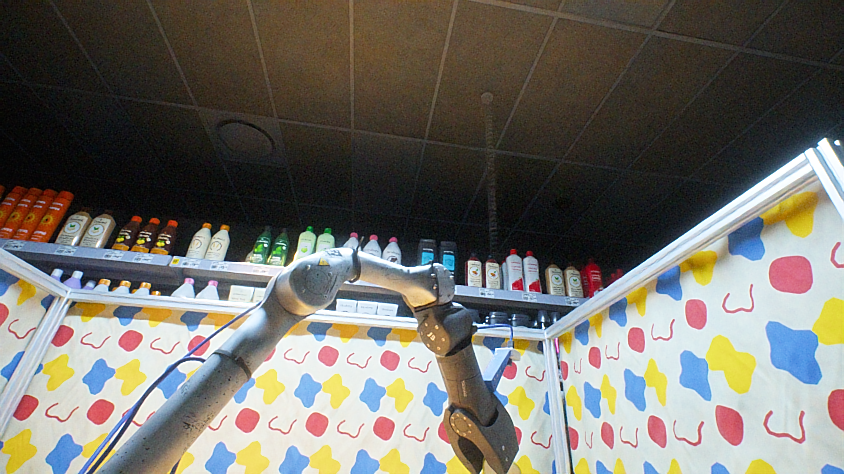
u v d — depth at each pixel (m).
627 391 0.915
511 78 2.689
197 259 1.467
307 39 2.504
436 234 4.602
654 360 0.843
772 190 0.576
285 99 2.938
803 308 0.561
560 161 3.390
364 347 1.232
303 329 1.235
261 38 2.512
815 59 2.471
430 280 0.612
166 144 3.434
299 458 1.058
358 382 1.180
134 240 1.508
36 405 1.036
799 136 3.034
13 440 0.994
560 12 2.276
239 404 1.100
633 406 0.889
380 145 3.317
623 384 0.933
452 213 4.193
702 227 0.697
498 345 1.297
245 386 1.125
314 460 1.066
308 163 3.576
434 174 3.633
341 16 2.363
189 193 4.083
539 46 2.474
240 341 0.408
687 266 0.776
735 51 2.447
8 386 1.009
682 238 0.741
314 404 1.130
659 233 4.364
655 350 0.840
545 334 1.290
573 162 3.394
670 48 2.448
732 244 0.683
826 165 0.514
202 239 1.534
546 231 4.435
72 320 1.150
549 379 1.225
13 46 2.644
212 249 1.515
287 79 2.780
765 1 2.182
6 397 1.001
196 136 3.329
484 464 0.646
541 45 2.463
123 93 2.955
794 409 0.555
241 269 1.470
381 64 2.639
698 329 0.732
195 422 0.356
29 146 3.540
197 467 1.023
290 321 0.474
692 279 0.760
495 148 3.289
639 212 4.013
